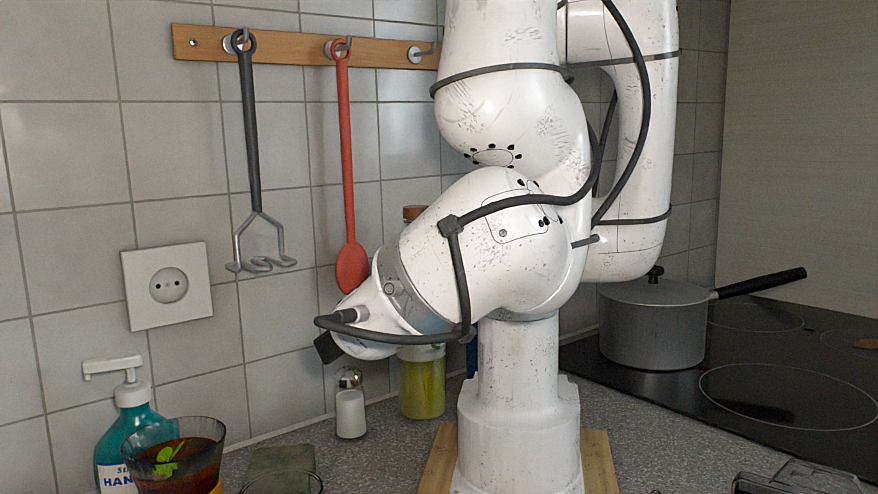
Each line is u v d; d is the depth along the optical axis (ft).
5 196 1.883
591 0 1.614
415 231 1.274
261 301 2.430
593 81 3.456
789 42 3.967
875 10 3.588
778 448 2.314
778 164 4.120
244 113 2.153
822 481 2.118
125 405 1.926
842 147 3.814
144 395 1.951
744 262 4.389
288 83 2.381
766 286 3.204
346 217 2.500
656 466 2.237
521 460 1.916
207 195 2.250
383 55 2.593
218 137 2.247
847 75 3.741
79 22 1.940
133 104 2.064
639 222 1.764
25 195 1.914
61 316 2.016
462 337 1.276
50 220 1.963
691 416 2.583
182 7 2.116
